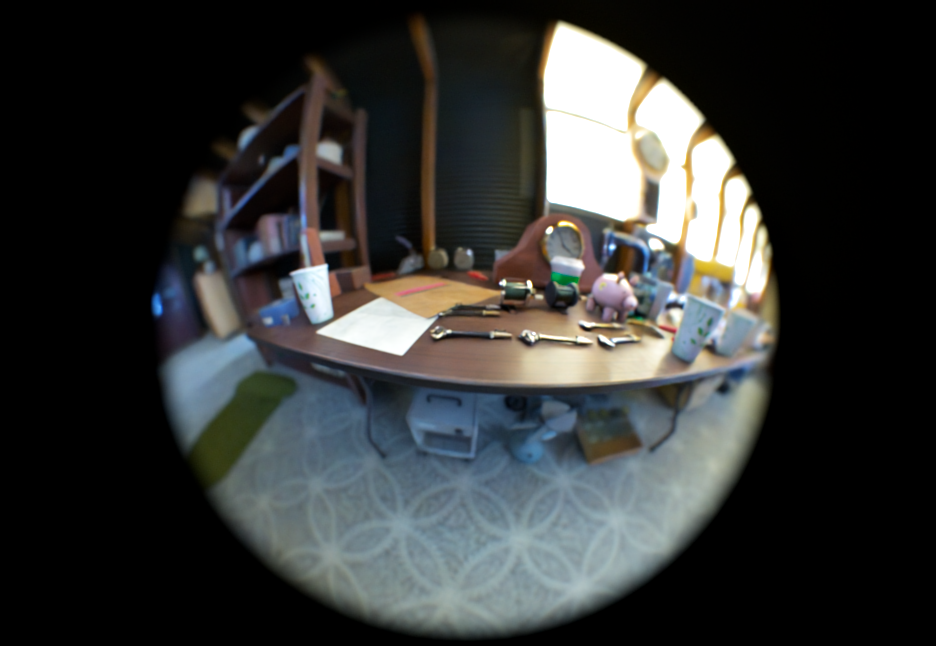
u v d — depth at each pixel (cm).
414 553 27.3
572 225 39.8
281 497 28.2
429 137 55.5
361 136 49.9
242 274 68.5
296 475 40.3
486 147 62.4
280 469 38.8
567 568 18.3
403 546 29.0
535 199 72.7
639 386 14.3
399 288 49.0
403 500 45.4
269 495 25.7
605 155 51.8
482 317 30.1
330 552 18.9
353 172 58.3
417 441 60.5
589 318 30.9
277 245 58.6
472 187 74.3
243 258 61.0
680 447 40.9
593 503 37.9
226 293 115.0
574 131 49.3
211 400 44.7
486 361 18.9
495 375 16.8
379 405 89.6
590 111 39.7
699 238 52.8
